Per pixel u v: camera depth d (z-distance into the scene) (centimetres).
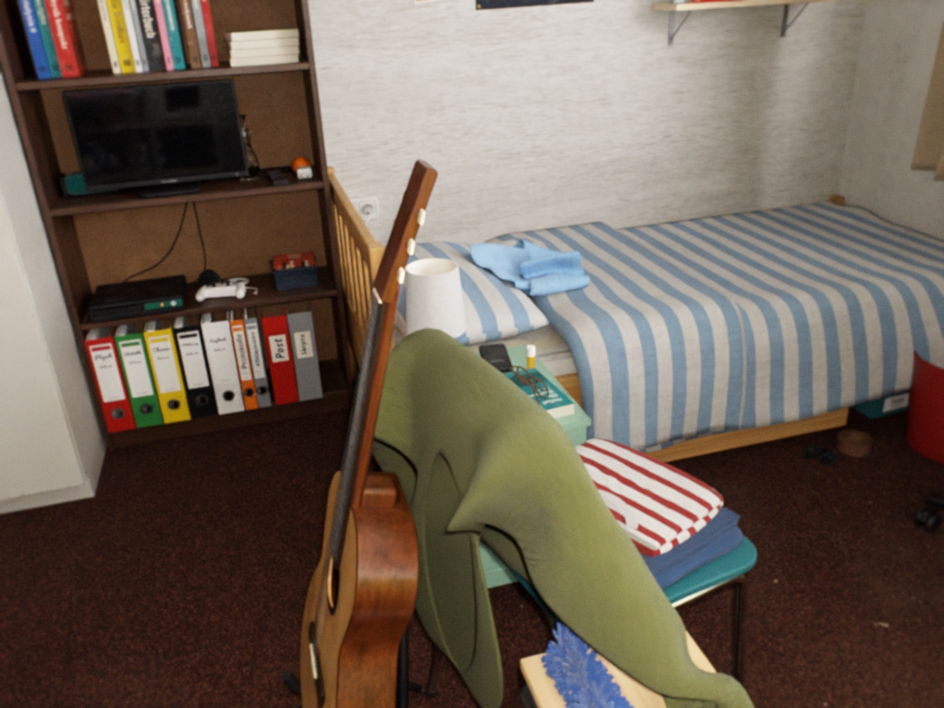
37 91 229.2
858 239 270.6
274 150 257.1
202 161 234.4
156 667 172.0
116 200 228.8
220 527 215.9
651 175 299.9
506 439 98.7
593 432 208.8
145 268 260.8
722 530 129.4
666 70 284.9
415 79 262.3
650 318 209.2
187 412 253.8
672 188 304.6
